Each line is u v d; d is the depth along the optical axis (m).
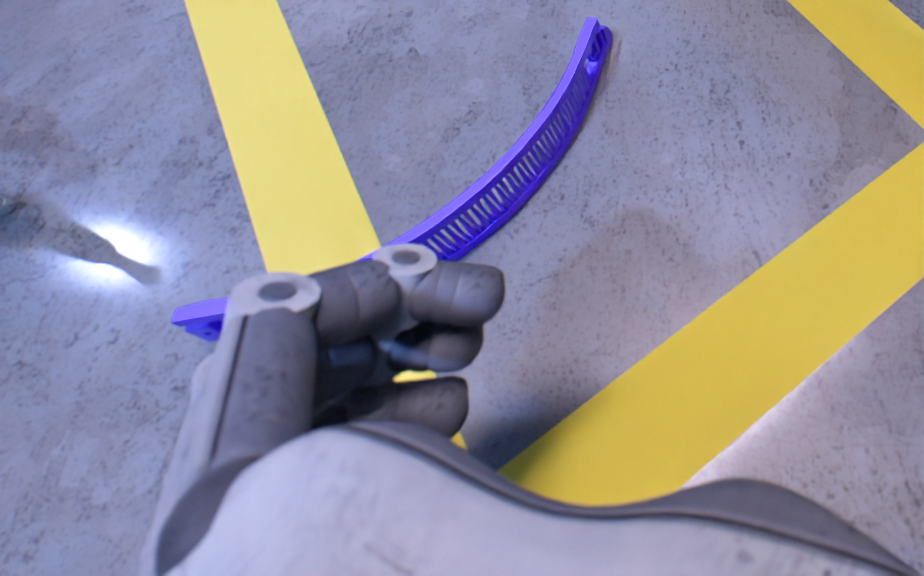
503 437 0.183
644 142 0.238
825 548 0.075
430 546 0.072
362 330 0.120
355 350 0.127
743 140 0.237
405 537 0.072
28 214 0.230
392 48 0.269
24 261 0.220
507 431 0.184
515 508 0.078
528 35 0.270
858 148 0.233
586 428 0.184
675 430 0.182
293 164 0.238
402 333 0.134
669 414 0.185
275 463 0.076
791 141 0.236
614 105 0.248
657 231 0.217
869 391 0.187
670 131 0.240
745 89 0.250
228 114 0.252
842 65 0.255
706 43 0.264
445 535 0.073
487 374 0.193
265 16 0.282
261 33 0.276
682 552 0.072
